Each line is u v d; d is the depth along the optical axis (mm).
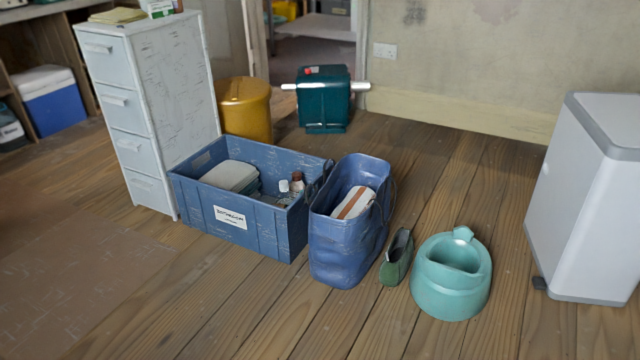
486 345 1283
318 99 2409
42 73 2489
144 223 1813
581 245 1277
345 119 2482
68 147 2408
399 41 2443
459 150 2293
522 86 2249
